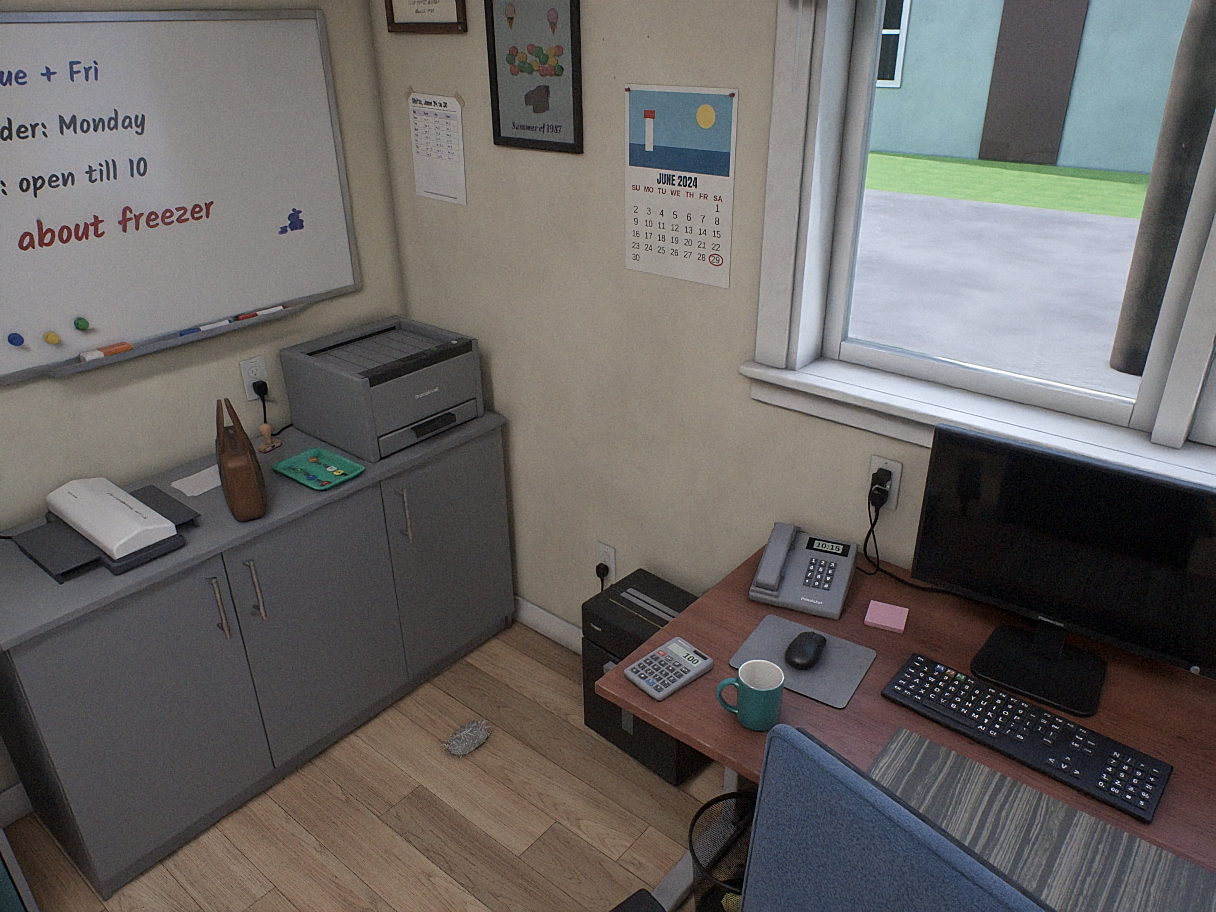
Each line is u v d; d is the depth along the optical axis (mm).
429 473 2482
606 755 2474
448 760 2464
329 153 2456
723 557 2320
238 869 2156
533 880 2120
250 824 2276
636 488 2438
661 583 2417
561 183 2222
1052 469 1502
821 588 1848
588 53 2032
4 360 1982
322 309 2589
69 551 1937
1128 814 1360
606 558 2614
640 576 2449
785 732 1204
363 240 2631
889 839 1082
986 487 1583
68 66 1921
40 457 2106
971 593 1678
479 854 2187
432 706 2658
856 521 2016
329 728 2456
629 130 2033
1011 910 970
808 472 2053
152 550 1946
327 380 2361
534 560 2858
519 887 2103
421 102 2439
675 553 2430
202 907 2066
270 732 2299
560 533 2723
